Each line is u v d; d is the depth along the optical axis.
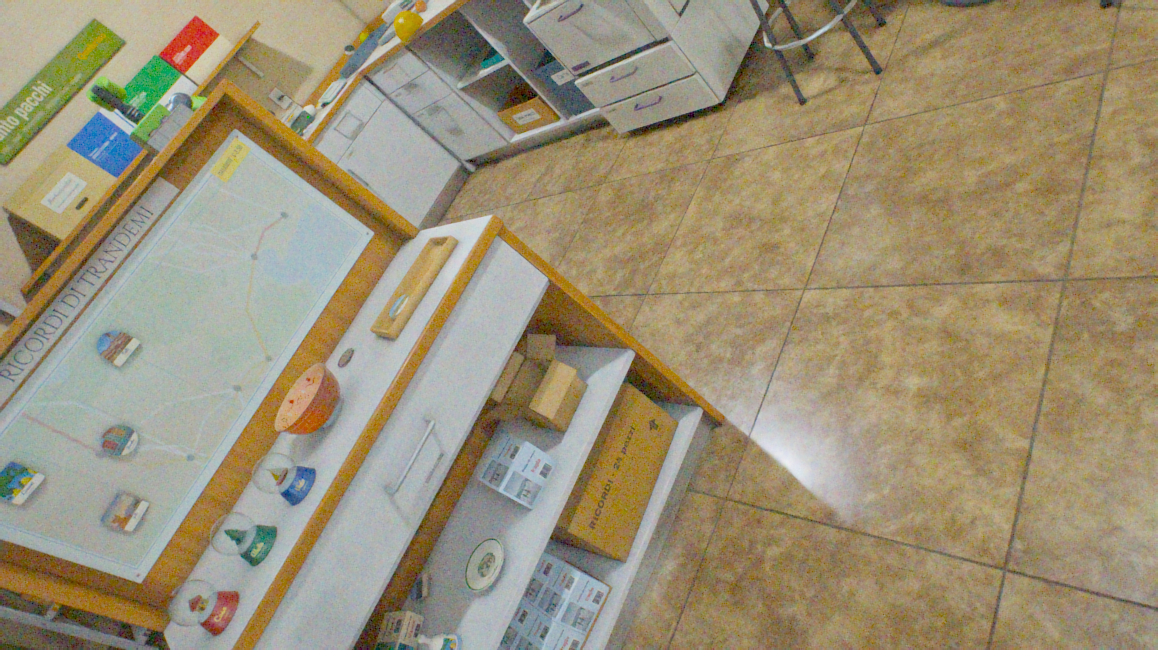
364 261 1.516
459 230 1.378
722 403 1.813
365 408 1.184
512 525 1.482
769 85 2.570
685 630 1.499
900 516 1.330
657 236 2.485
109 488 1.204
